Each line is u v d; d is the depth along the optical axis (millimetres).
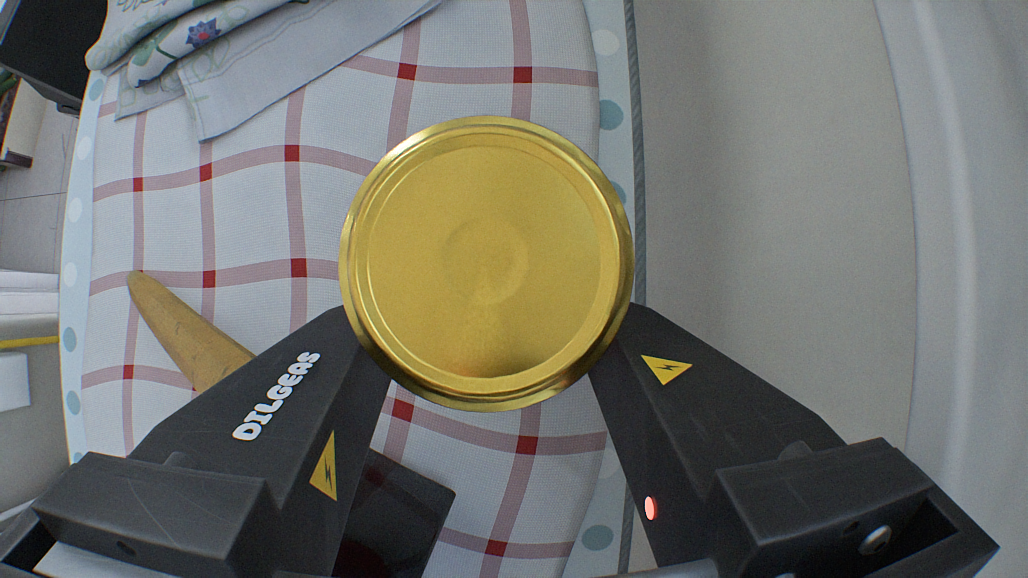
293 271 179
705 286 263
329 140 182
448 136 90
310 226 180
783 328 175
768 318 188
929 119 55
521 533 176
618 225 92
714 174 248
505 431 178
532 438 178
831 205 142
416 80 184
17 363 686
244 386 73
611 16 189
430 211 90
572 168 91
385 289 90
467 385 89
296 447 60
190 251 178
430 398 91
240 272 178
